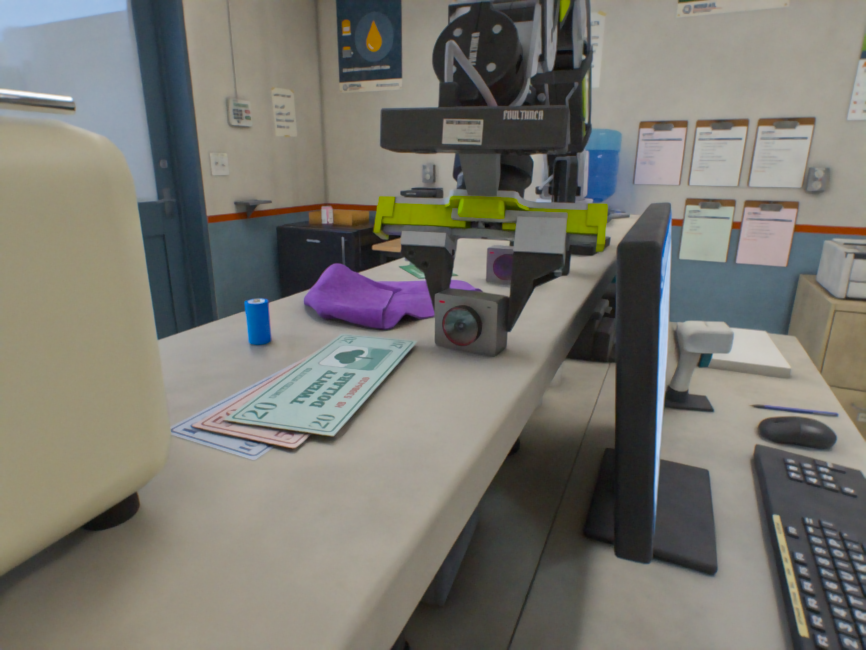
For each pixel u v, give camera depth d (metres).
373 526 0.210
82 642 0.159
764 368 1.153
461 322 0.396
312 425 0.281
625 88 2.665
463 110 0.333
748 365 1.163
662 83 2.591
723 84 2.485
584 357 1.235
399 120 0.346
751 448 0.857
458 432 0.283
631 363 0.436
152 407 0.203
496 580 0.583
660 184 2.701
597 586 0.575
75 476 0.176
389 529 0.208
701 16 2.456
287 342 0.423
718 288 2.711
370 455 0.261
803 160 2.422
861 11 2.215
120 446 0.191
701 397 1.025
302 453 0.262
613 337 1.289
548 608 0.547
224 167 2.766
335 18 3.248
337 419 0.288
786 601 0.545
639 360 0.432
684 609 0.546
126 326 0.188
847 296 2.034
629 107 2.679
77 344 0.172
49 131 0.164
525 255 0.393
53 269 0.162
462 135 0.336
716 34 2.448
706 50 2.480
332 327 0.462
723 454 0.839
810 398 1.042
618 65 2.653
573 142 0.772
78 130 0.173
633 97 2.660
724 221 2.620
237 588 0.179
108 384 0.184
